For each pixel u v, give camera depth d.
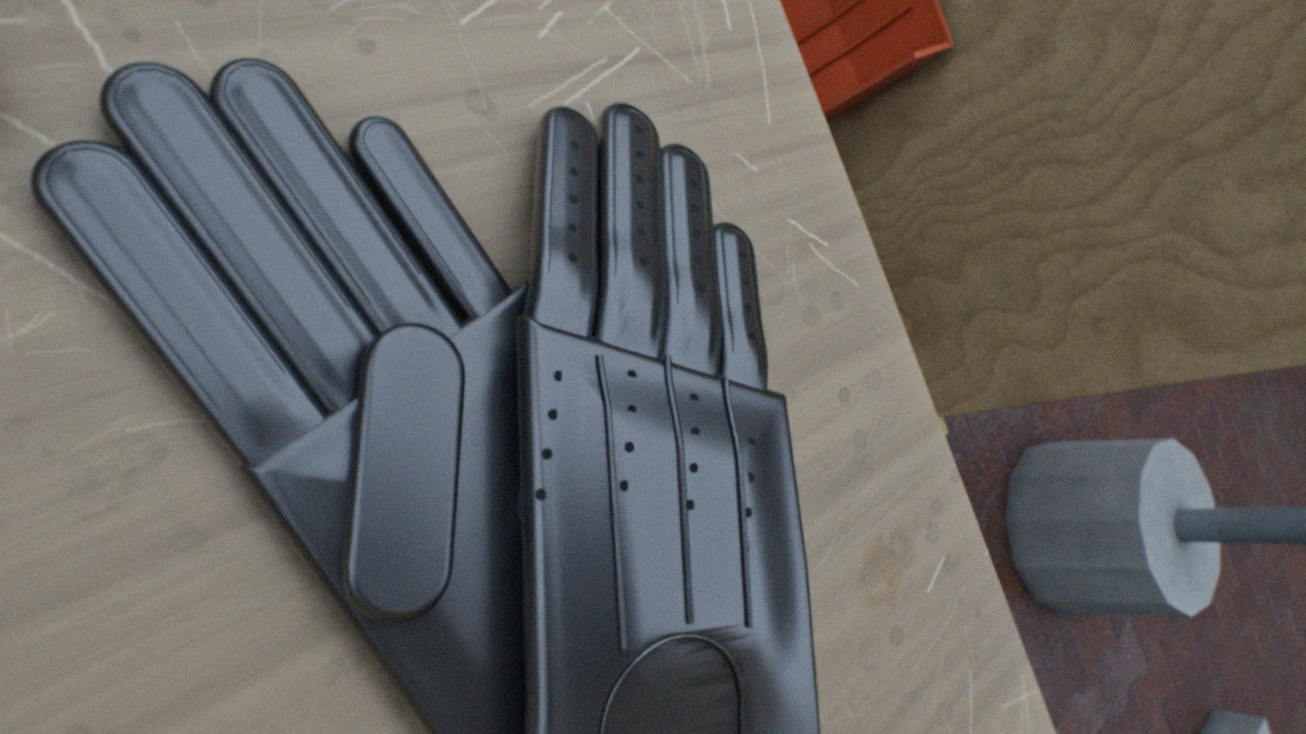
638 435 0.217
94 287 0.180
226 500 0.188
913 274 1.172
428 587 0.193
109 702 0.169
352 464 0.190
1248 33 0.772
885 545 0.316
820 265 0.322
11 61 0.178
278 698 0.187
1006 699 0.344
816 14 1.112
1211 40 0.796
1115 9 0.851
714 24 0.311
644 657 0.206
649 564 0.212
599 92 0.273
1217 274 0.865
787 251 0.313
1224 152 0.821
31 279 0.174
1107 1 0.854
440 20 0.242
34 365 0.172
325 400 0.196
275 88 0.200
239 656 0.184
